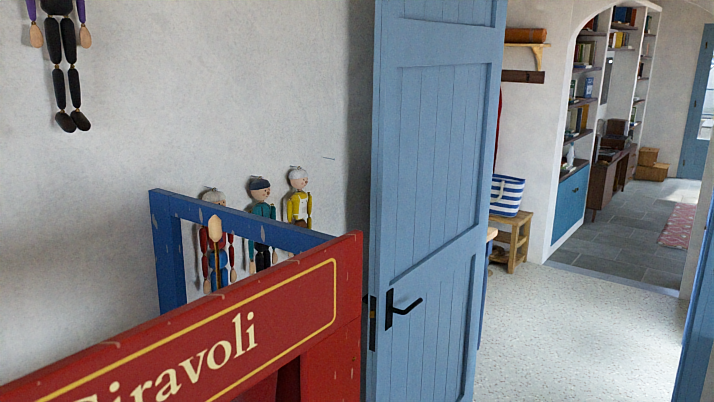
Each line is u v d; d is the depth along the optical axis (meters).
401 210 1.692
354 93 1.600
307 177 1.410
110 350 0.492
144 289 1.121
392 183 1.574
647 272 4.573
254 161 1.314
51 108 0.907
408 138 1.650
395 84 1.493
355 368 0.860
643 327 3.663
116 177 1.026
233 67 1.210
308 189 1.503
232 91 1.220
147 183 1.083
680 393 2.006
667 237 5.421
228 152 1.242
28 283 0.927
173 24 1.068
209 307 0.581
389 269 1.651
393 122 1.519
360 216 1.744
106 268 1.042
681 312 3.882
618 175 6.367
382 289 1.634
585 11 4.050
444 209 1.979
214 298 0.587
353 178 1.673
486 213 2.464
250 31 1.232
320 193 1.550
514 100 4.513
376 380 1.707
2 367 0.916
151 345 0.528
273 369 0.690
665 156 8.007
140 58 1.023
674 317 3.808
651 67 7.805
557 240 4.981
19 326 0.928
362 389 1.957
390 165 1.546
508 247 4.835
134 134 1.041
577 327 3.647
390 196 1.577
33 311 0.942
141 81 1.033
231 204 1.278
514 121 4.552
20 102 0.867
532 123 4.467
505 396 2.913
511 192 4.379
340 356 0.817
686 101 7.700
